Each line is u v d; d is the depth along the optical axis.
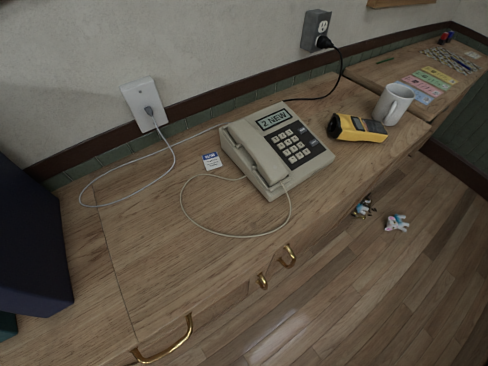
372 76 0.744
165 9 0.350
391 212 1.364
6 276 0.208
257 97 0.644
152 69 0.414
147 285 0.332
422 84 0.714
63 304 0.292
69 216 0.413
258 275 0.584
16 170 0.329
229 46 0.476
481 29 0.976
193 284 0.332
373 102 0.637
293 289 1.103
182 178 0.468
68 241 0.379
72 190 0.455
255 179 0.420
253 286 0.779
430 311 0.983
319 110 0.612
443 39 0.979
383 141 0.526
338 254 1.210
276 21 0.495
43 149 0.386
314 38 0.542
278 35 0.529
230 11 0.418
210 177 0.468
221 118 0.598
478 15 0.947
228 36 0.457
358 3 0.598
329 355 0.908
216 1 0.389
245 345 0.951
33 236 0.298
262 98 0.657
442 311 0.975
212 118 0.599
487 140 1.235
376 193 1.463
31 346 0.263
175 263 0.354
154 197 0.439
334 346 0.930
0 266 0.206
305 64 0.656
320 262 1.186
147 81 0.399
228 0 0.399
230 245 0.372
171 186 0.455
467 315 0.940
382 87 0.700
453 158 1.487
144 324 0.296
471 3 0.943
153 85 0.410
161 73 0.431
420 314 0.981
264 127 0.476
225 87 0.545
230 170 0.478
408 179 1.529
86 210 0.422
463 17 1.029
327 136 0.541
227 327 1.001
